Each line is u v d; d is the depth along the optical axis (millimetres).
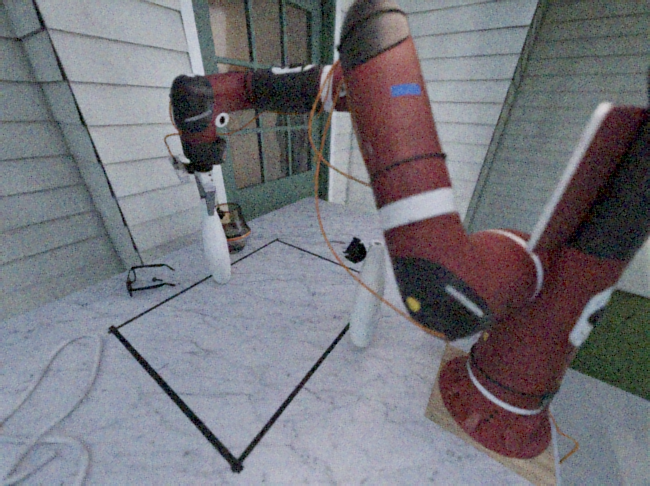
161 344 662
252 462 451
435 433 499
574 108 2091
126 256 1112
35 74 825
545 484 425
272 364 620
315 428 501
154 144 930
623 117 239
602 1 1807
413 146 312
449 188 323
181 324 723
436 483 433
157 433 485
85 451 451
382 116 324
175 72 914
